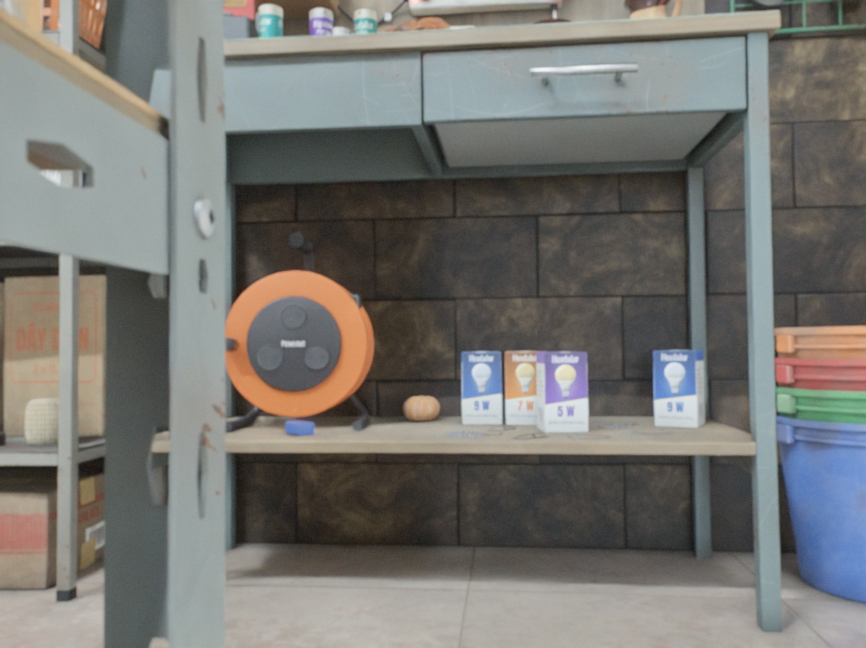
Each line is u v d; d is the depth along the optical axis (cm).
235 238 150.3
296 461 147.7
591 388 142.7
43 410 121.2
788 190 140.2
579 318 143.2
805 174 139.9
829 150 139.7
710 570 128.3
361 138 143.9
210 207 24.0
